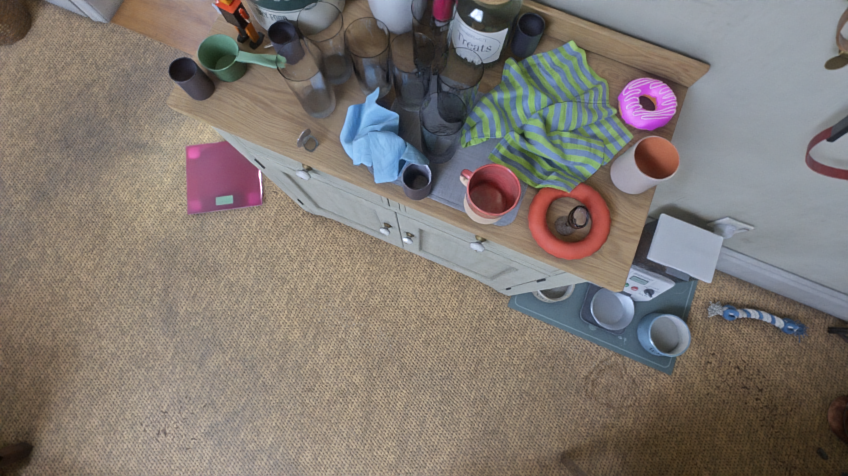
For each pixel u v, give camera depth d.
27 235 1.463
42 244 1.456
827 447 1.346
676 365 1.394
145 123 1.555
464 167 0.680
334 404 1.357
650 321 1.367
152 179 1.510
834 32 0.565
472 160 0.683
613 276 0.649
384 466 1.320
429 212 0.671
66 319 1.404
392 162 0.627
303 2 0.654
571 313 1.421
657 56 0.681
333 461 1.322
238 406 1.353
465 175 0.605
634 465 1.329
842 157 0.768
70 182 1.504
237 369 1.377
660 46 0.699
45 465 1.312
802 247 1.125
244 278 1.439
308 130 0.666
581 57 0.712
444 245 1.028
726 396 1.375
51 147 1.531
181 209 1.488
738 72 0.685
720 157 0.908
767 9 0.572
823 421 1.362
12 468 1.309
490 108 0.663
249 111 0.700
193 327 1.403
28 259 1.445
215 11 1.653
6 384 1.360
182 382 1.367
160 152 1.532
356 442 1.334
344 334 1.403
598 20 0.700
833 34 0.568
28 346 1.385
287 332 1.403
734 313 1.379
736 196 1.023
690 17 0.628
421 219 0.833
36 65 1.600
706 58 0.685
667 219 1.113
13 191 1.495
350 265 1.452
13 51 1.611
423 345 1.399
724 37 0.637
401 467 1.320
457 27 0.650
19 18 1.585
